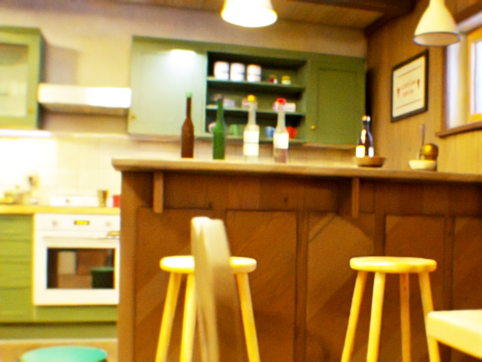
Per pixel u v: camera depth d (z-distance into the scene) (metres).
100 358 2.248
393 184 2.767
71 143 4.446
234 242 2.534
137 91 4.284
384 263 2.161
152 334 2.432
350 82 4.787
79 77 4.466
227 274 0.541
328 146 4.940
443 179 2.579
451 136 3.738
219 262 0.549
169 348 2.453
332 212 2.667
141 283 2.419
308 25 5.013
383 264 2.157
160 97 4.342
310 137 4.680
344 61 4.761
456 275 2.856
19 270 3.829
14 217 3.812
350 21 4.961
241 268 1.999
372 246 2.724
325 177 2.555
